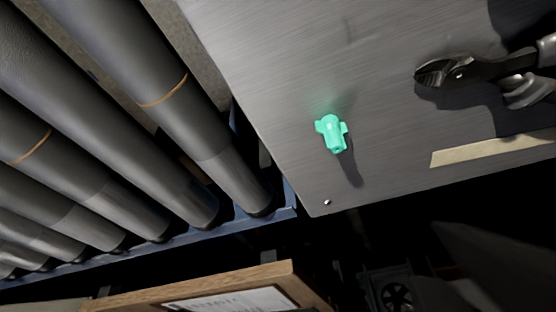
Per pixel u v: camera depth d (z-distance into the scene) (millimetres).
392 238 2468
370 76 188
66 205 314
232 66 177
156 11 945
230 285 564
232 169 259
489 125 230
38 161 238
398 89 197
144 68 177
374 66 182
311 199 301
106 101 219
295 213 338
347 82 190
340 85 192
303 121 215
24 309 778
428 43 172
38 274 441
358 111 211
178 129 214
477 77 179
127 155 238
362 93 198
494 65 172
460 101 209
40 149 237
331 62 178
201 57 1079
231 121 483
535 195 2038
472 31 168
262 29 160
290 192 368
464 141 243
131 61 172
